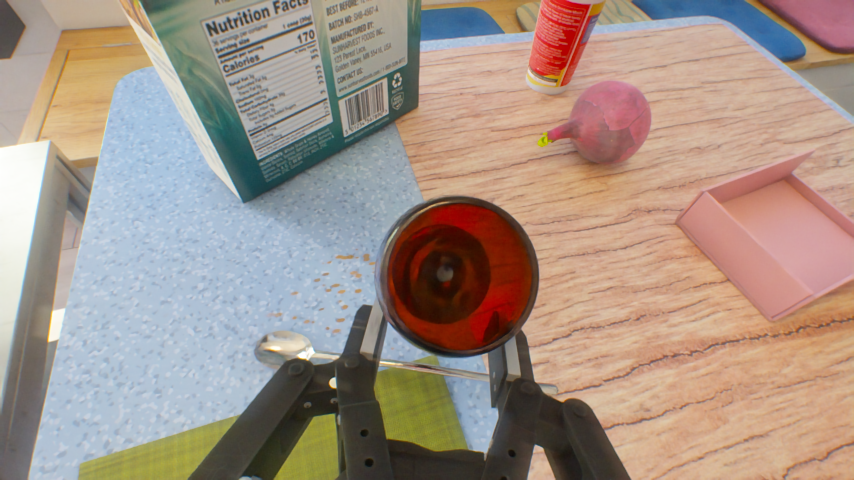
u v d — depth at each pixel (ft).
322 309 0.948
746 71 1.695
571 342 0.945
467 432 0.821
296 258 1.024
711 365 0.938
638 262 1.091
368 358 0.508
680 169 1.316
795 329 1.009
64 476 0.730
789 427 0.870
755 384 0.920
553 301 1.003
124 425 0.783
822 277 1.090
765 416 0.880
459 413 0.841
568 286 1.031
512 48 1.662
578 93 1.516
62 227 1.917
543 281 1.034
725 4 4.075
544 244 1.102
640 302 1.020
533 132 1.367
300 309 0.946
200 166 1.176
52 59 2.945
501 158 1.283
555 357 0.921
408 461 0.396
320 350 0.895
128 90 1.343
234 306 0.938
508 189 1.209
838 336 1.007
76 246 3.751
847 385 0.935
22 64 3.370
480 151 1.294
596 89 1.170
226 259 1.007
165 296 0.940
